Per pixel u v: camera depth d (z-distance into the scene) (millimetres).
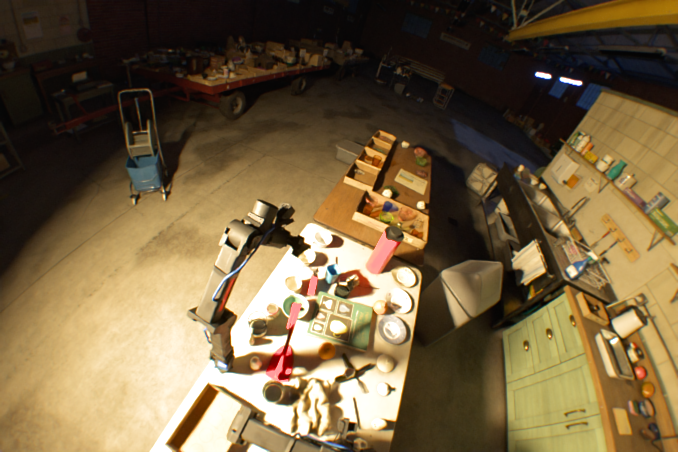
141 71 2898
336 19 12782
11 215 1457
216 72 3045
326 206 1588
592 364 937
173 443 547
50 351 987
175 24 4760
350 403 792
